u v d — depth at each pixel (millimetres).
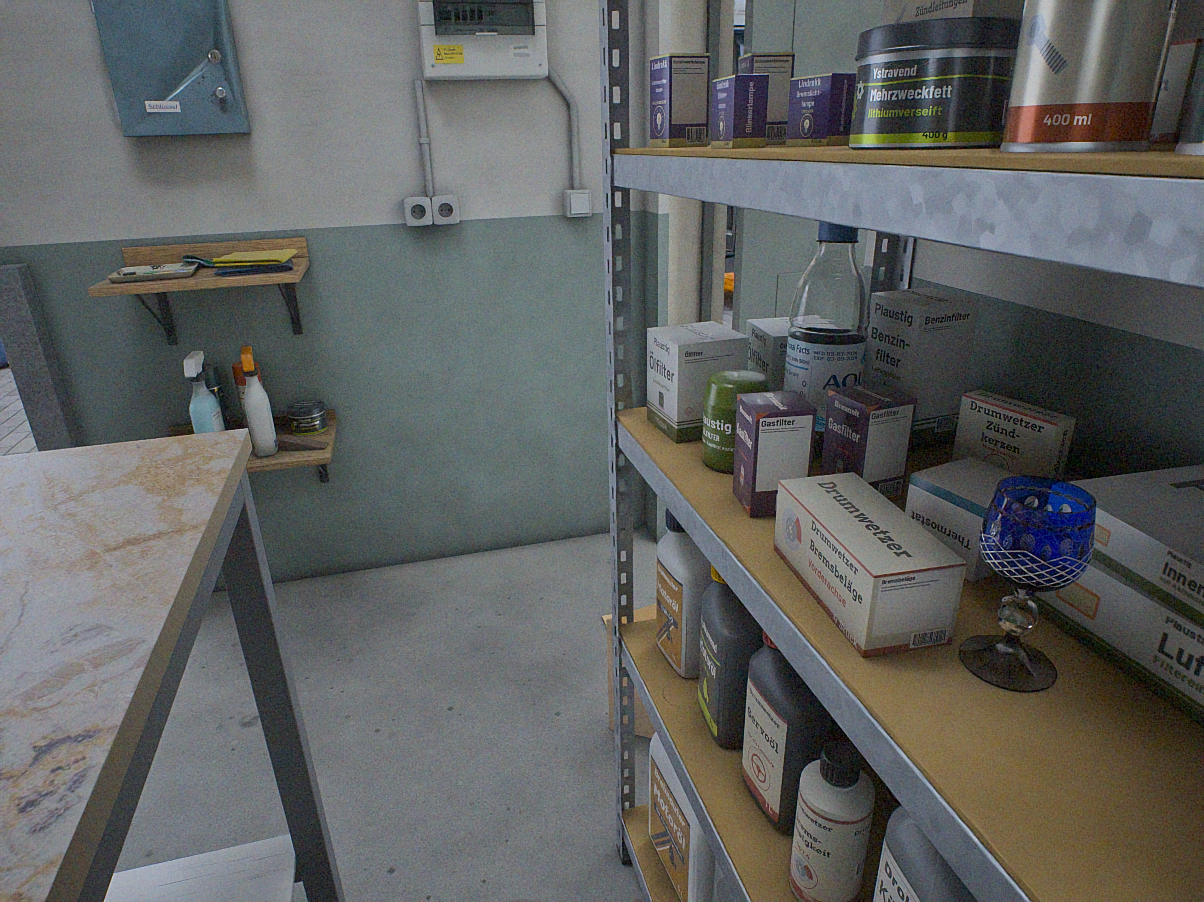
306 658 1917
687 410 912
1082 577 537
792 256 2128
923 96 449
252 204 1867
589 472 2387
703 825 869
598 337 2229
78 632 537
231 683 1834
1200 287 254
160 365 1949
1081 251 297
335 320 2020
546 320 2170
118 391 1946
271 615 964
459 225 2012
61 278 1819
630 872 1332
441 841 1402
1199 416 687
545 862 1355
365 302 2023
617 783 1300
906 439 740
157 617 552
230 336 1967
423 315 2075
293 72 1787
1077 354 806
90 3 1574
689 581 994
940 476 654
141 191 1796
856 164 435
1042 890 369
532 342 2183
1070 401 822
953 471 662
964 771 440
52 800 396
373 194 1930
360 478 2201
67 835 375
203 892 1061
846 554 547
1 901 342
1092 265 294
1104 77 340
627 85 899
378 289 2019
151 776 1565
